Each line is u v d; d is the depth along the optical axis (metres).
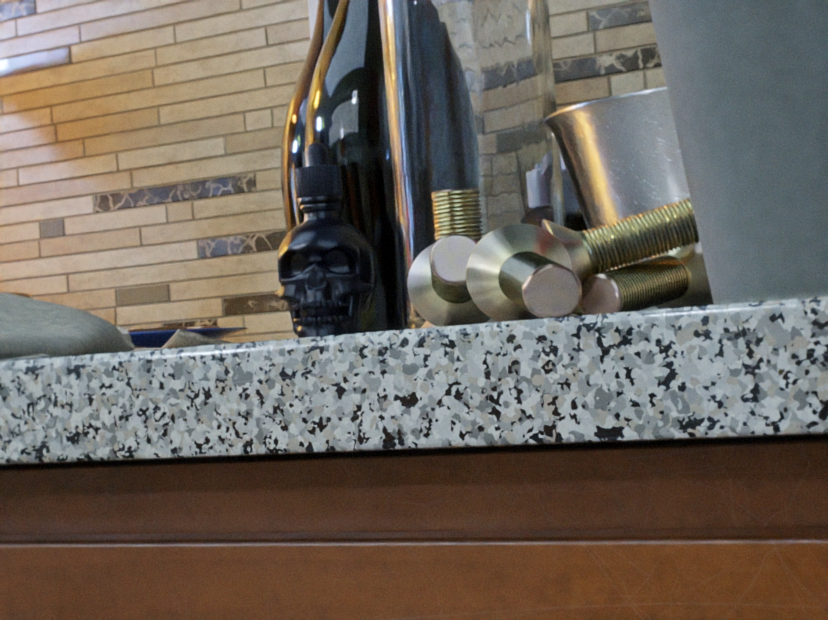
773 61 0.449
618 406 0.449
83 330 0.902
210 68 1.329
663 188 0.729
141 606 0.558
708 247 0.475
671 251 0.629
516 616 0.488
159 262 1.360
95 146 1.391
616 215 0.753
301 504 0.553
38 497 0.611
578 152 0.764
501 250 0.542
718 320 0.434
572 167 0.778
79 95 1.398
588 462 0.501
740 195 0.459
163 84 1.354
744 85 0.453
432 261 0.550
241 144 1.316
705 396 0.437
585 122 0.751
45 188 1.419
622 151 0.738
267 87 1.303
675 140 0.720
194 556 0.547
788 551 0.447
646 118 0.725
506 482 0.515
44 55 1.416
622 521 0.496
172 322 1.356
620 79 1.154
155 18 1.356
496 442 0.468
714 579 0.457
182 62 1.344
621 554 0.471
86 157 1.397
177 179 1.349
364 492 0.540
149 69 1.361
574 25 1.170
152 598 0.556
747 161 0.456
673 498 0.487
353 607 0.516
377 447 0.487
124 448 0.535
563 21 1.175
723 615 0.456
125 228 1.378
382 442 0.486
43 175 1.420
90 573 0.569
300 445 0.501
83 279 1.401
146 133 1.363
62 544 0.576
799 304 0.424
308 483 0.551
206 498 0.572
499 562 0.490
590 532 0.487
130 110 1.372
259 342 0.508
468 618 0.496
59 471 0.605
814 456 0.466
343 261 0.905
